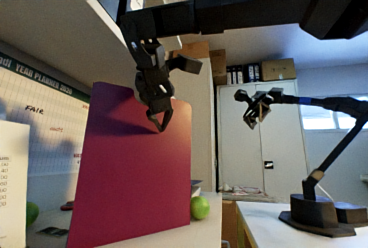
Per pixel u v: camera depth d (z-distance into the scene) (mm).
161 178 355
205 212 397
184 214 371
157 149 361
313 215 484
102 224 280
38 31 329
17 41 359
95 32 330
